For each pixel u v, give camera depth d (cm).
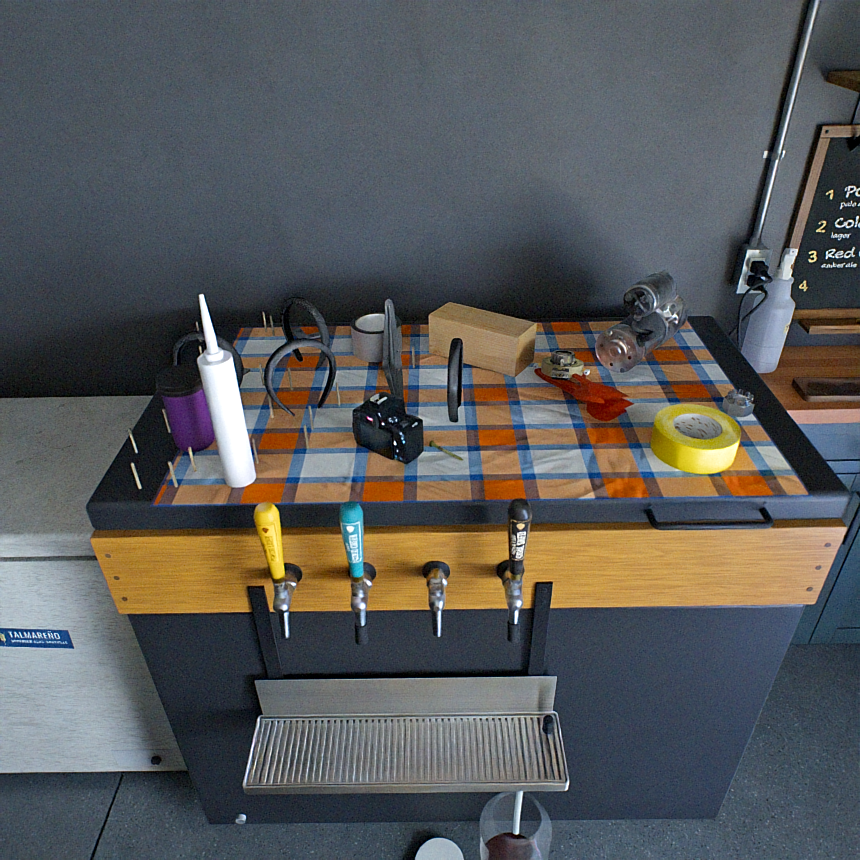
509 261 166.2
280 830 169.5
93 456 153.3
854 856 162.2
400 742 134.2
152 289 170.1
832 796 173.7
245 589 120.9
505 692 135.2
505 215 160.1
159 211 159.4
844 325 167.7
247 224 161.1
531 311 173.5
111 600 142.4
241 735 146.4
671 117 148.4
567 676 135.5
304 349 152.8
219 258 165.7
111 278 168.5
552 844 165.7
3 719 165.3
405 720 138.4
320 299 171.6
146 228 161.6
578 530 113.6
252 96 146.0
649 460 117.4
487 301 172.0
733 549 115.7
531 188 156.7
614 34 139.7
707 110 147.6
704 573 118.8
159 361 181.3
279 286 169.7
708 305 172.7
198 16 137.8
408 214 159.9
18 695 160.1
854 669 204.0
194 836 168.7
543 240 163.4
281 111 147.6
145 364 181.8
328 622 126.6
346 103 146.7
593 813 164.5
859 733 187.4
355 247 164.3
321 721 139.9
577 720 143.6
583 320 162.3
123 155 152.5
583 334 156.2
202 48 141.0
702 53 141.6
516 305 172.6
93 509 111.1
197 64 142.6
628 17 138.0
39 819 172.8
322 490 112.4
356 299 171.7
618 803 162.0
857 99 146.5
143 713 164.1
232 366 103.3
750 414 128.3
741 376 139.9
